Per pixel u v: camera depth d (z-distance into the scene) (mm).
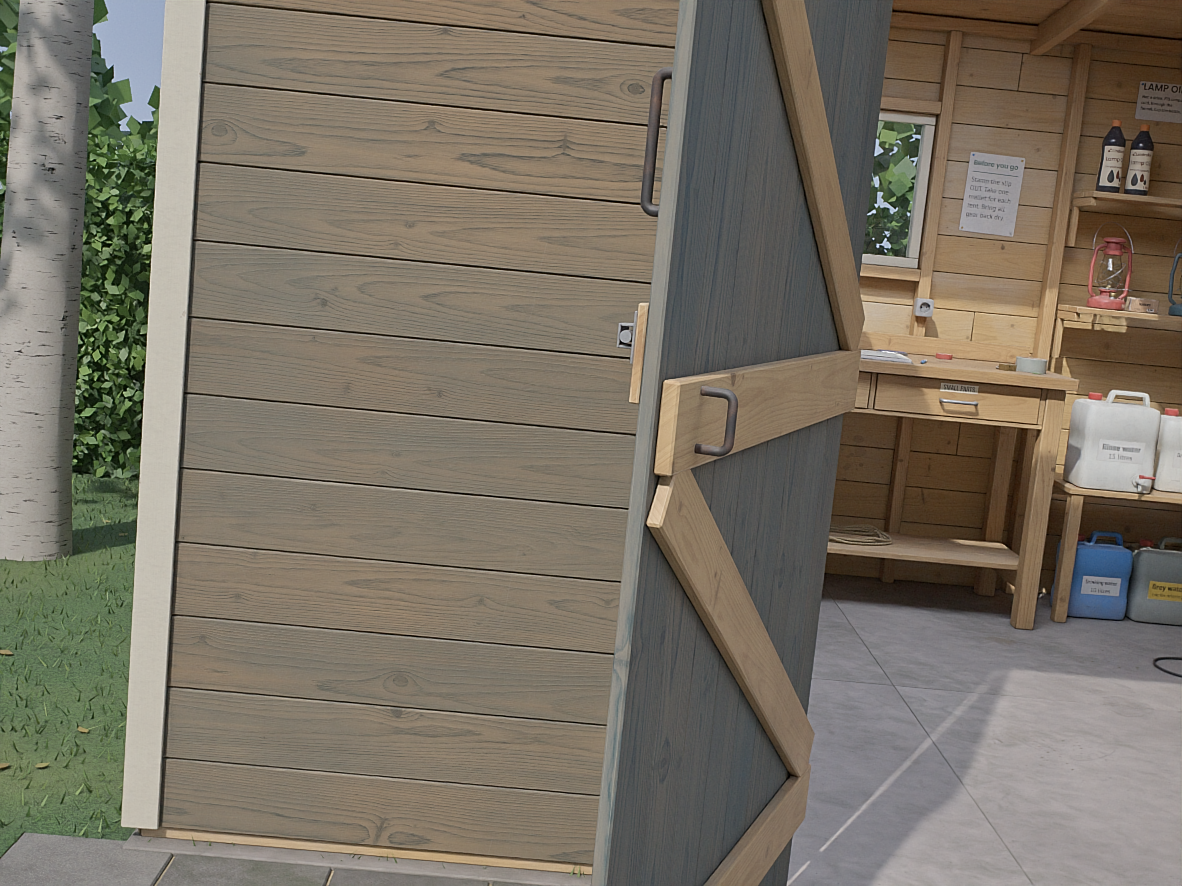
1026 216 5628
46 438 4827
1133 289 5671
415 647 2778
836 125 2318
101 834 2830
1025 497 5709
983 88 5560
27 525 4832
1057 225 5564
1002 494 5625
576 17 2620
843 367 2523
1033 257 5650
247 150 2647
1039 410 5092
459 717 2798
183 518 2740
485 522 2746
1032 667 4702
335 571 2757
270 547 2749
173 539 2733
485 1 2614
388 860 2836
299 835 2828
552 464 2732
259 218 2664
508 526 2747
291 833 2828
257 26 2617
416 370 2705
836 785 3475
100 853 2757
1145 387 5723
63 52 4663
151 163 6103
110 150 6208
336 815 2823
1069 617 5456
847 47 2314
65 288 4788
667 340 1681
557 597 2768
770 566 2318
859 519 5788
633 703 1753
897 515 5714
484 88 2636
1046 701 4337
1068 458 5421
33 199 4701
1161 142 5594
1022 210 5625
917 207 5589
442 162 2653
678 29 1620
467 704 2794
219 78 2629
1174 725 4220
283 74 2629
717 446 1856
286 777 2812
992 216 5624
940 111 5503
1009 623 5270
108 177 6187
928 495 5777
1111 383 5720
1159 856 3230
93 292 6322
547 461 2731
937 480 5768
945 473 5764
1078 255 5650
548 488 2738
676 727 1942
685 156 1650
